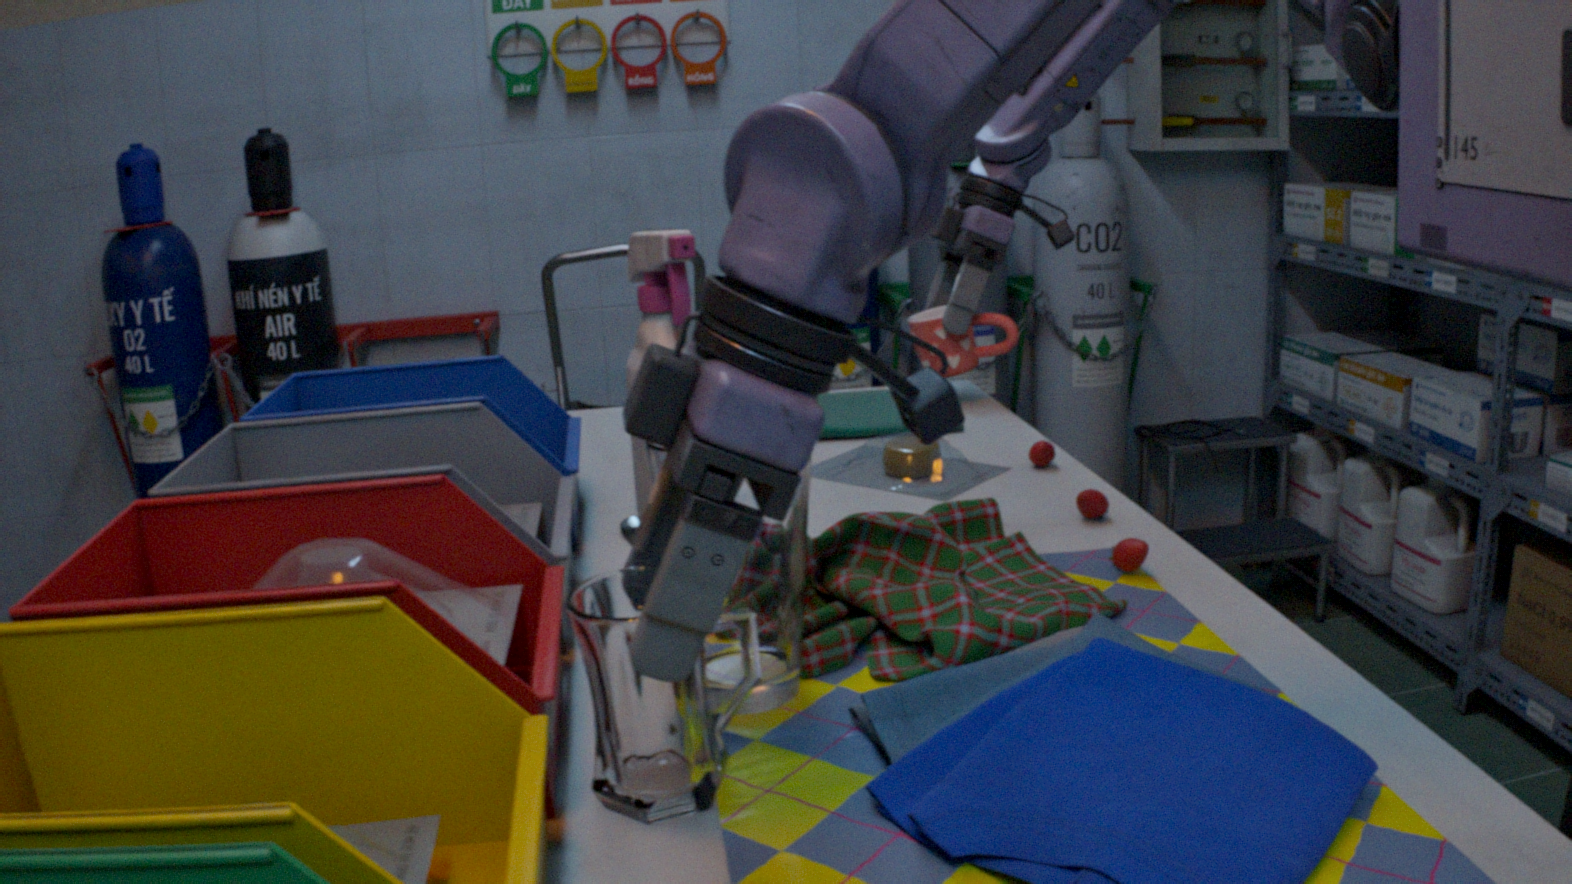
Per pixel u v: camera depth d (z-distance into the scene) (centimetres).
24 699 47.8
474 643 52.7
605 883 50.1
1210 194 298.9
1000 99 49.2
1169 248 300.9
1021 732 55.0
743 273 49.5
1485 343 243.9
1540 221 68.3
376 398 102.5
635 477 97.5
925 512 87.9
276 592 50.4
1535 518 206.1
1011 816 50.3
